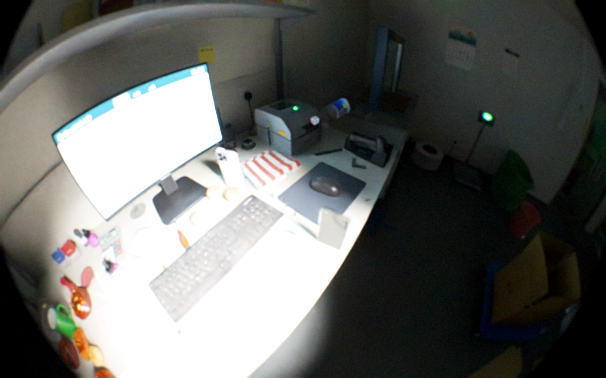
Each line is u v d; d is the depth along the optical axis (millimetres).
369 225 1387
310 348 677
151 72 491
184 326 250
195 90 522
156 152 466
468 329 538
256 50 853
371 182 659
